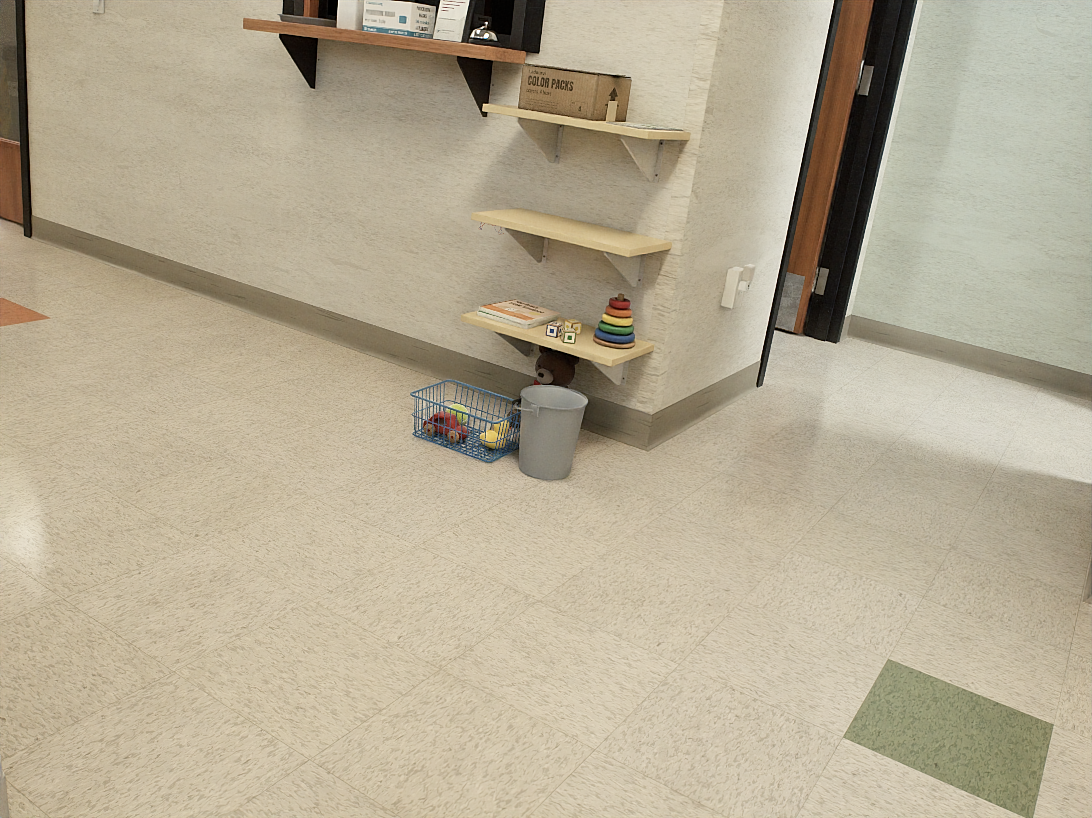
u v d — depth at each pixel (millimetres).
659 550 2142
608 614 1863
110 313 3263
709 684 1686
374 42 2652
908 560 2249
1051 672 1855
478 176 2808
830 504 2505
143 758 1338
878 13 3766
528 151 2698
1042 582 2226
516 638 1746
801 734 1583
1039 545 2424
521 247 2783
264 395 2723
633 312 2635
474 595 1866
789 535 2298
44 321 3094
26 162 4028
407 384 2964
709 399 3031
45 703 1414
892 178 4068
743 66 2519
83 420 2400
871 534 2361
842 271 4082
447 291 2966
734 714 1613
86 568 1773
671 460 2653
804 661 1791
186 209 3544
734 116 2564
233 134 3320
